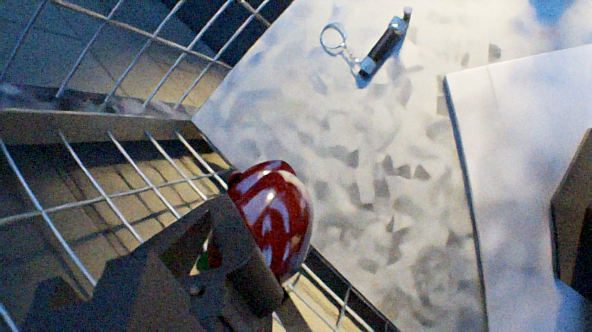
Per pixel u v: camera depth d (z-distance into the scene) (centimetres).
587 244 33.3
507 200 36.0
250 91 41.7
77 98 27.2
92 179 24.6
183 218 14.7
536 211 35.3
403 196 39.1
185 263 13.1
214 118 42.7
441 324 39.0
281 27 40.6
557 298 35.1
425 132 38.3
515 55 35.7
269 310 10.2
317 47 40.0
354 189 40.1
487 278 36.8
